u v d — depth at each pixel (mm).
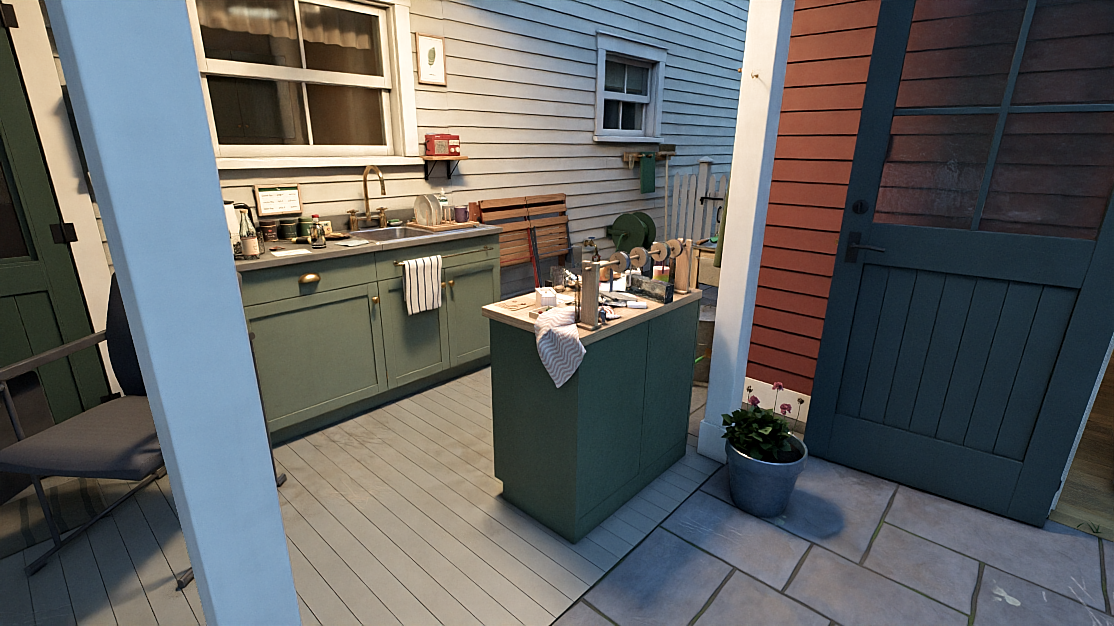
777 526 2008
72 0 569
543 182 4102
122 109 618
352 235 2819
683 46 5116
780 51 1893
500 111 3643
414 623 1584
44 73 1985
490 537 1932
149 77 630
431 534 1945
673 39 4958
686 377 2286
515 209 3763
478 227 3161
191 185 684
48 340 2163
